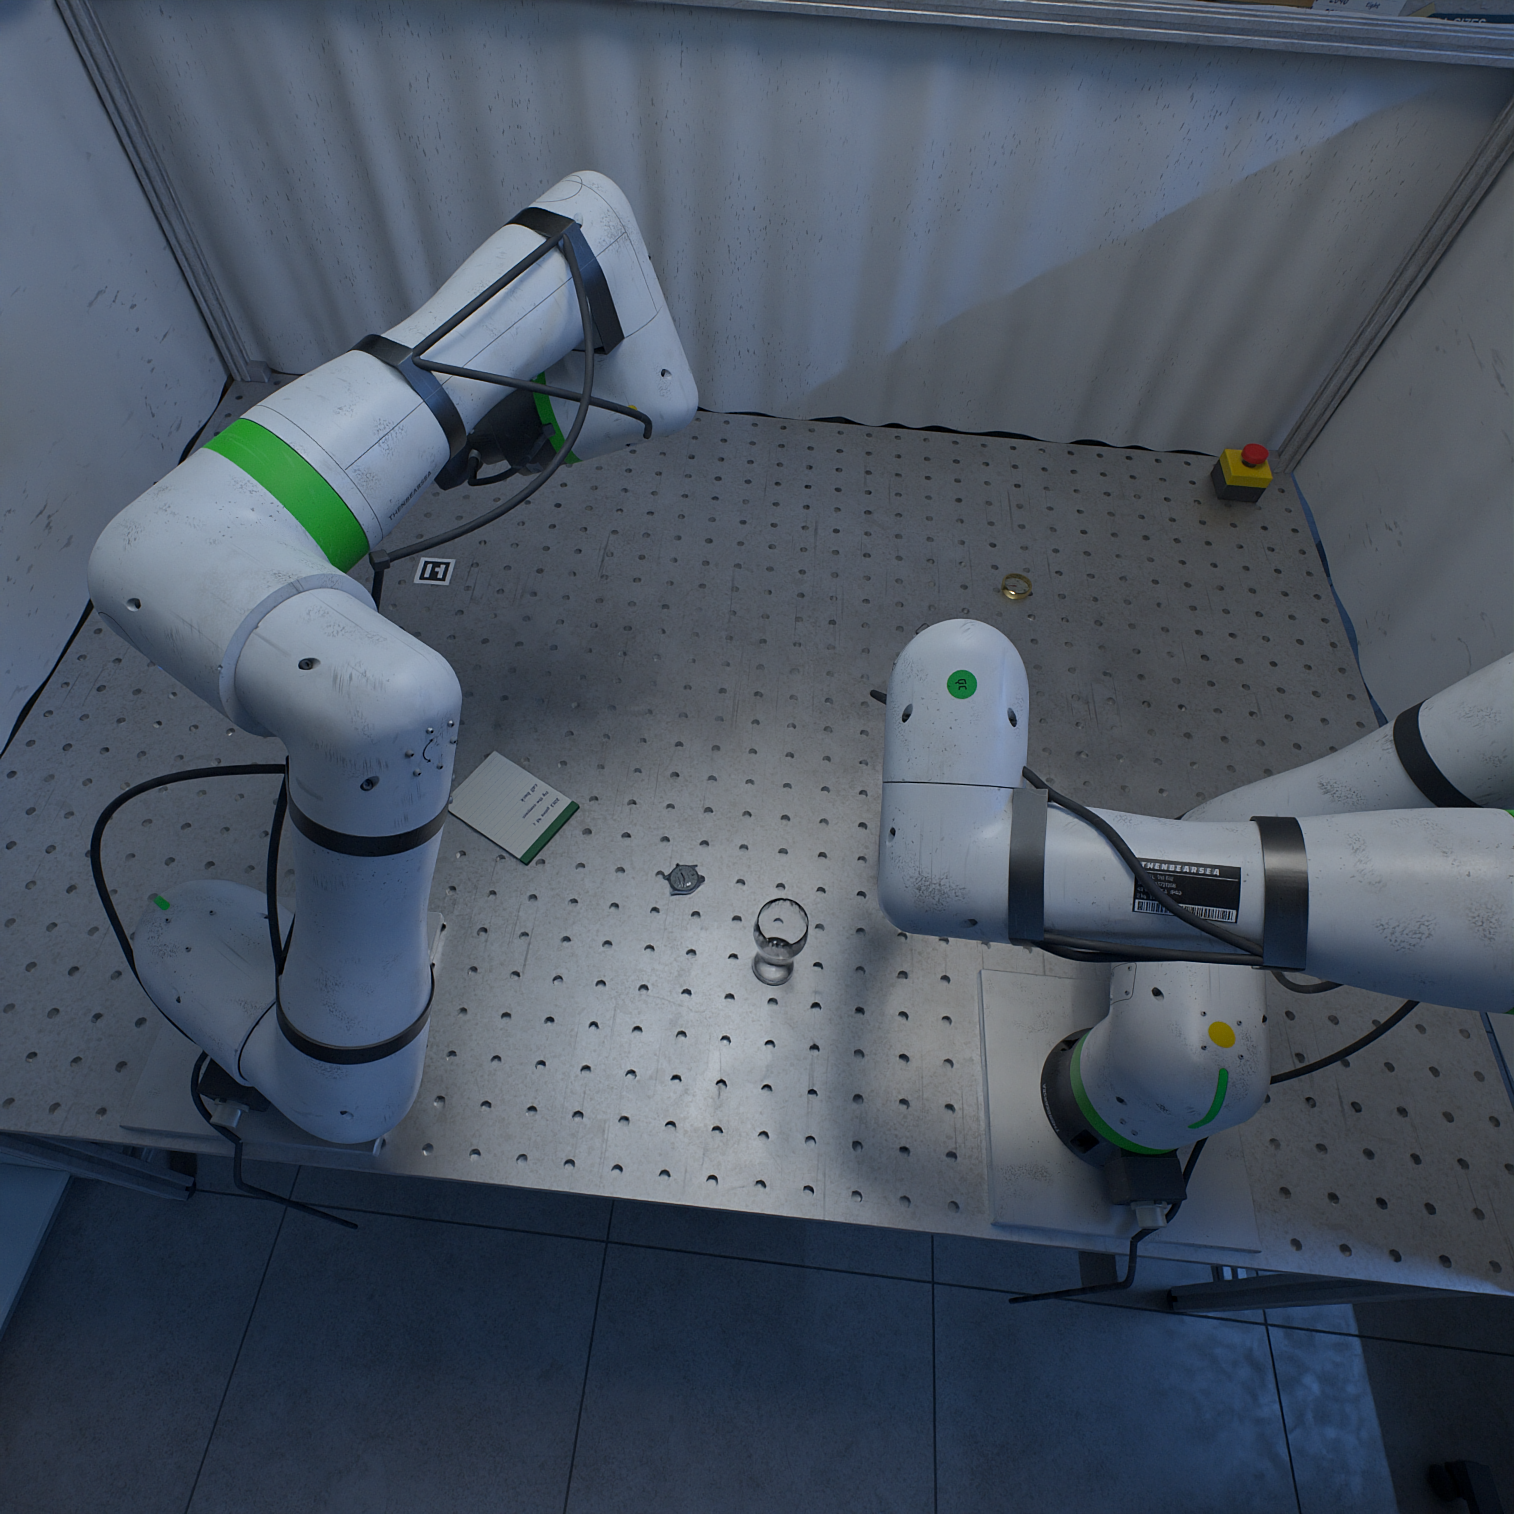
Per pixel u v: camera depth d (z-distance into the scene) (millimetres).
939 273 1432
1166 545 1524
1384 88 1181
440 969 1100
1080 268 1409
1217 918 584
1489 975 522
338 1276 1657
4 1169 1645
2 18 1140
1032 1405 1586
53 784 1218
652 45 1216
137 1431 1529
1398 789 718
